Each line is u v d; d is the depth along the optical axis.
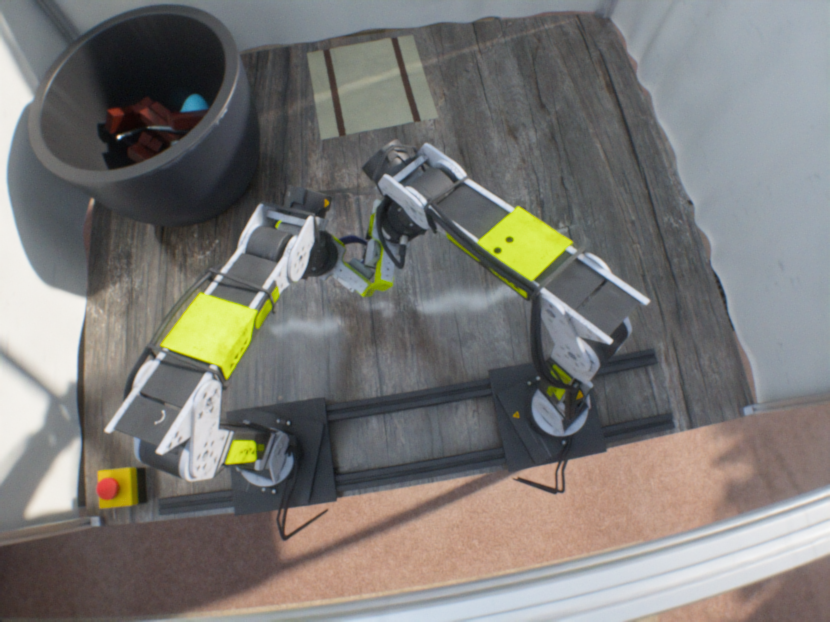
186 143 0.716
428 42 1.153
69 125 0.819
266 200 1.021
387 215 0.659
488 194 0.527
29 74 0.831
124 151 0.969
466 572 1.481
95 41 0.804
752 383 1.658
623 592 0.149
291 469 0.755
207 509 0.809
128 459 0.860
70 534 1.494
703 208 0.978
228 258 0.981
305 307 0.950
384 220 0.659
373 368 0.915
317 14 1.082
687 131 0.999
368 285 0.704
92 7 0.929
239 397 0.897
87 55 0.809
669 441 1.600
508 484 1.563
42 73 0.867
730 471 1.567
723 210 0.919
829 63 0.604
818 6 0.590
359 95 1.101
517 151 1.058
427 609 0.144
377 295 0.958
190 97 0.889
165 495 0.842
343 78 1.117
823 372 0.719
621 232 1.001
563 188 1.031
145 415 0.400
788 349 0.805
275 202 1.019
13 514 0.667
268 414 0.839
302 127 1.076
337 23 1.122
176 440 0.399
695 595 0.144
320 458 0.831
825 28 0.591
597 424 0.835
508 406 0.844
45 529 0.691
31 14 0.841
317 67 1.128
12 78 0.786
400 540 1.510
